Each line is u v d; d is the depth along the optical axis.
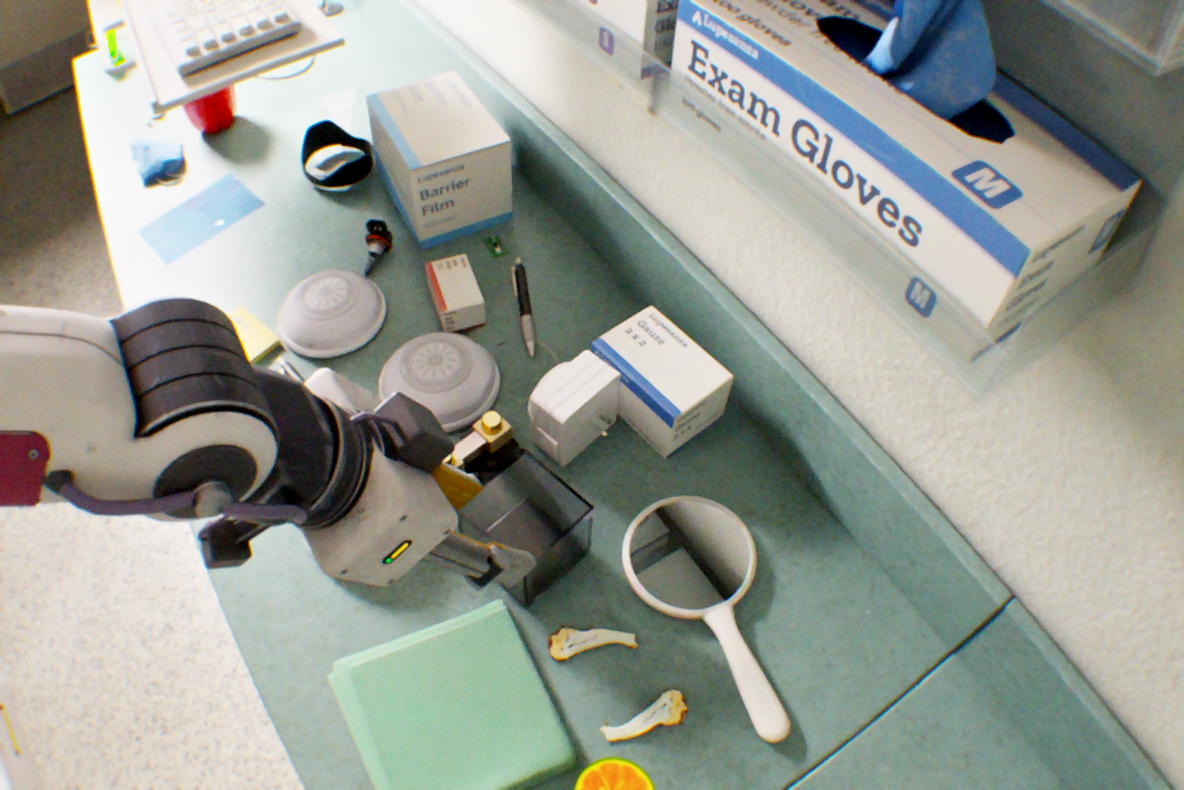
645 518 0.708
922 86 0.373
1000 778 0.572
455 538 0.454
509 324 0.851
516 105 0.930
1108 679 0.506
